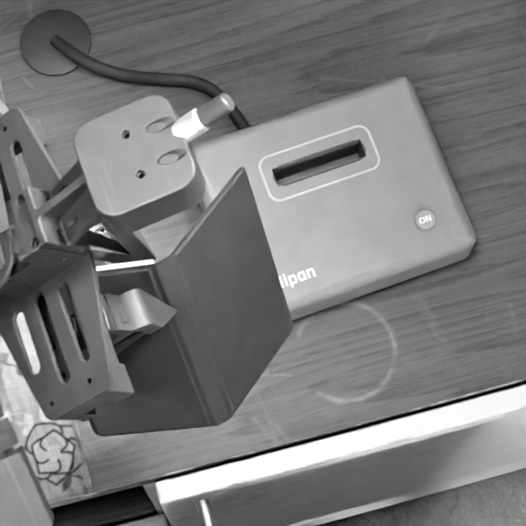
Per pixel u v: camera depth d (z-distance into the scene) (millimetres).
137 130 634
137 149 631
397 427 1122
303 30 1212
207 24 1213
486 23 1214
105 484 1108
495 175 1177
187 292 785
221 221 796
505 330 1141
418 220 1114
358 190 1123
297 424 1121
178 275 774
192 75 1191
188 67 1203
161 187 624
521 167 1179
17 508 601
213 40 1209
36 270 670
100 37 1210
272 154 1131
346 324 1143
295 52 1206
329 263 1107
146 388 831
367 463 1190
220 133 1186
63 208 650
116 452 1115
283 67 1203
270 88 1197
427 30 1212
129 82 1199
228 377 839
